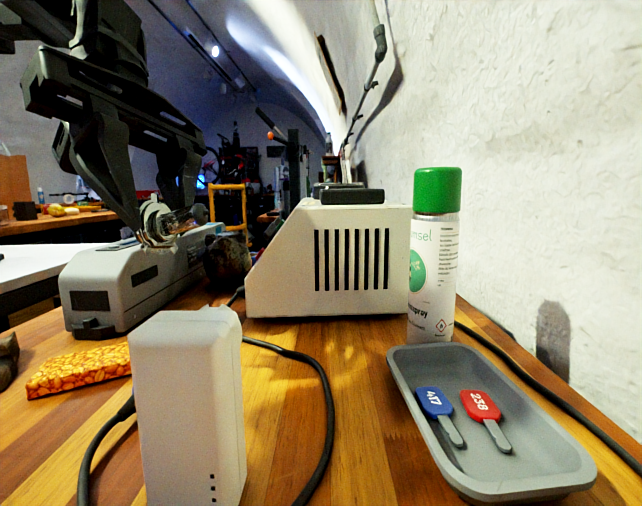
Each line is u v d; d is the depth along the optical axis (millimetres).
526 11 334
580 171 302
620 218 263
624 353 266
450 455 188
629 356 261
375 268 367
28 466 187
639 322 253
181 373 137
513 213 423
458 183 272
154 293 407
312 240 359
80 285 343
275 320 388
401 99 821
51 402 244
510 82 376
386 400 241
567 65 288
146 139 282
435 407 219
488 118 439
